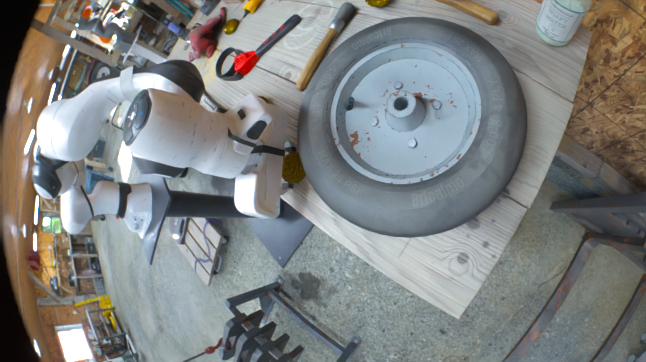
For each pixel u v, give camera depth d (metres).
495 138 0.308
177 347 1.628
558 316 1.056
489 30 0.419
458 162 0.323
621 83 0.447
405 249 0.406
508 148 0.307
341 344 1.281
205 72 0.592
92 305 1.884
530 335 1.051
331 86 0.373
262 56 0.532
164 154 0.192
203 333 1.533
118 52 1.134
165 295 1.708
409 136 0.373
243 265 1.482
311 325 1.207
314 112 0.368
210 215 0.891
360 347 1.257
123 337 1.991
